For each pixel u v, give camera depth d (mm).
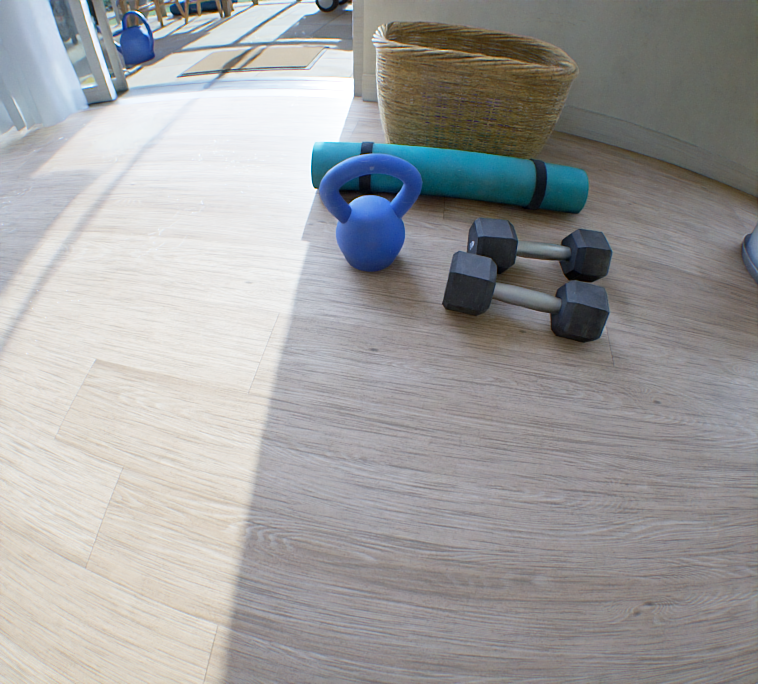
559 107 762
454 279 589
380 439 525
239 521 454
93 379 561
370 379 579
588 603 393
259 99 1192
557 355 609
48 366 571
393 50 694
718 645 331
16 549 392
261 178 884
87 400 539
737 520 434
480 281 581
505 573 422
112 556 411
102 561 405
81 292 672
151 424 524
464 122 803
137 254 732
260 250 735
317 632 382
